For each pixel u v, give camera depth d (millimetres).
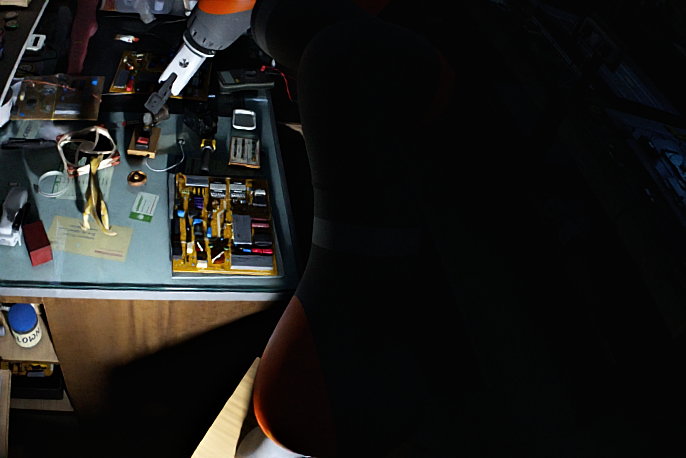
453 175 3061
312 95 630
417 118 696
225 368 1505
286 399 681
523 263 2770
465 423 2085
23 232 1068
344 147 637
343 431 686
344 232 673
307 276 714
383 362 719
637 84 2822
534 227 2613
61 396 1541
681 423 2381
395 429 713
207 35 937
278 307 1328
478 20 3022
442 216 2813
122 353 1349
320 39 626
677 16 4245
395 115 656
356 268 673
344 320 677
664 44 4019
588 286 2334
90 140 1347
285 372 683
